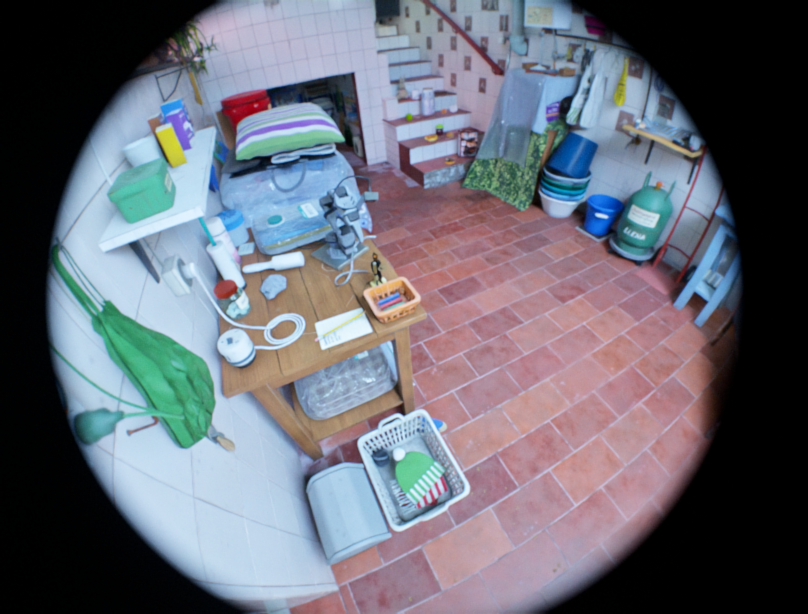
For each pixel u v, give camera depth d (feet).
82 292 1.080
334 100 15.082
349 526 2.843
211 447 2.037
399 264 7.550
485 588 3.074
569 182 7.513
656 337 5.309
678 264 6.506
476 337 5.742
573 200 7.871
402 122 10.928
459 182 10.619
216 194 5.695
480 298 6.467
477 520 3.640
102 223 1.618
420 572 3.279
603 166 7.467
